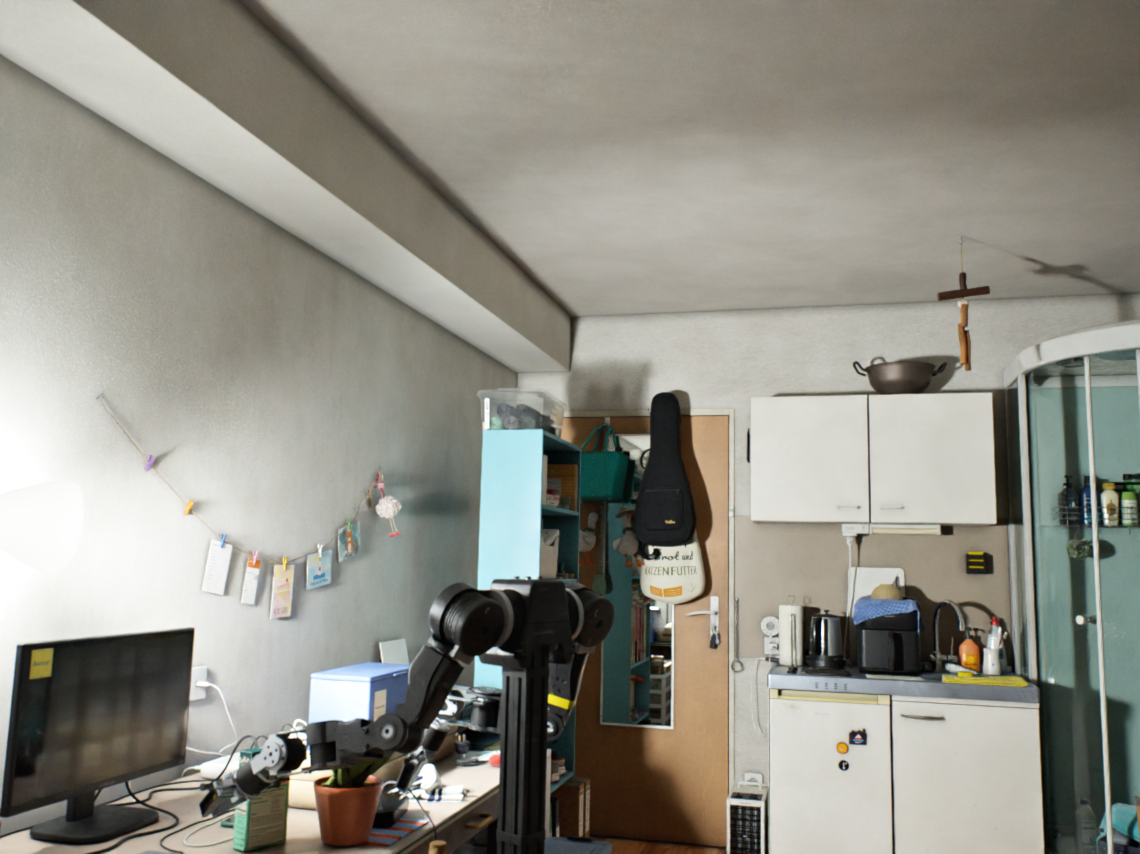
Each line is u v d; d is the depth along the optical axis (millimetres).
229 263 2628
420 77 2543
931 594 4392
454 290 3519
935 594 4388
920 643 4376
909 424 4243
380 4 2211
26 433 1957
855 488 4265
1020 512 4302
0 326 1898
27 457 1958
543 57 2427
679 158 3014
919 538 4437
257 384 2750
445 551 4073
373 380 3450
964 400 4199
